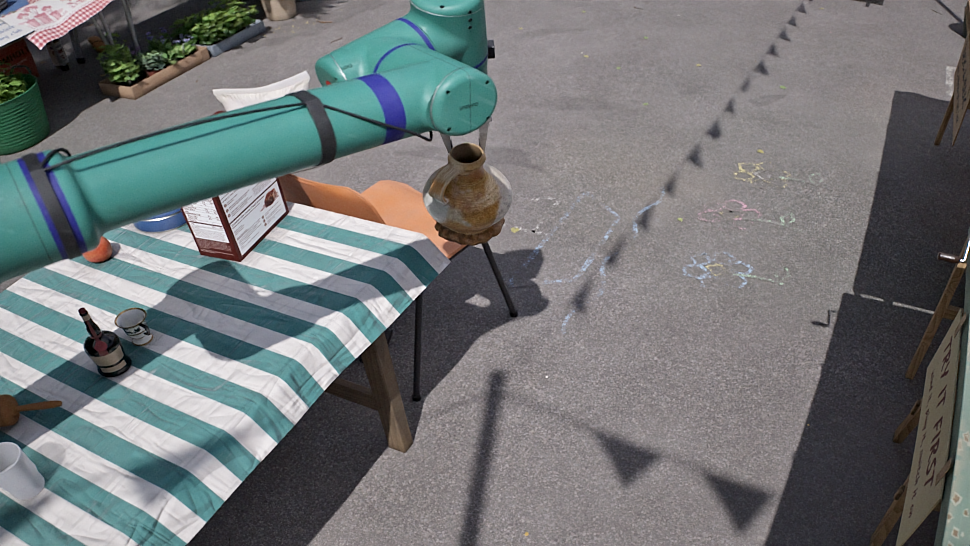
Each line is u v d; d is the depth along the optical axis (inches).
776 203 110.70
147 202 30.03
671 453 76.77
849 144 123.55
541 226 108.98
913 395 80.24
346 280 58.16
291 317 55.15
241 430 47.63
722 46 158.04
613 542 69.06
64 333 54.97
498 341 91.16
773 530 68.66
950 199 109.68
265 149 32.01
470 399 84.20
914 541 66.03
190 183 30.71
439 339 91.96
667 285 97.47
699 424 79.49
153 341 53.82
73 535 40.92
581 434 79.48
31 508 42.43
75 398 49.62
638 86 143.52
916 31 164.57
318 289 57.49
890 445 75.20
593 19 173.22
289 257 60.85
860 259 99.47
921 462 48.14
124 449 45.98
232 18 164.94
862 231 104.34
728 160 120.80
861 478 72.34
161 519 42.64
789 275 97.55
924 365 83.62
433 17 39.69
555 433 79.79
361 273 58.73
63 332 55.07
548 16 175.98
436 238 81.15
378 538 70.76
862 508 69.57
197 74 161.30
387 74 35.47
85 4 136.90
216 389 49.82
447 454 78.38
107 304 57.42
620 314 93.69
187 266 60.69
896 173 115.95
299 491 75.44
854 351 86.23
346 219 64.61
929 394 53.72
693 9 176.88
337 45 168.51
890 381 82.15
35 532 41.06
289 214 65.73
